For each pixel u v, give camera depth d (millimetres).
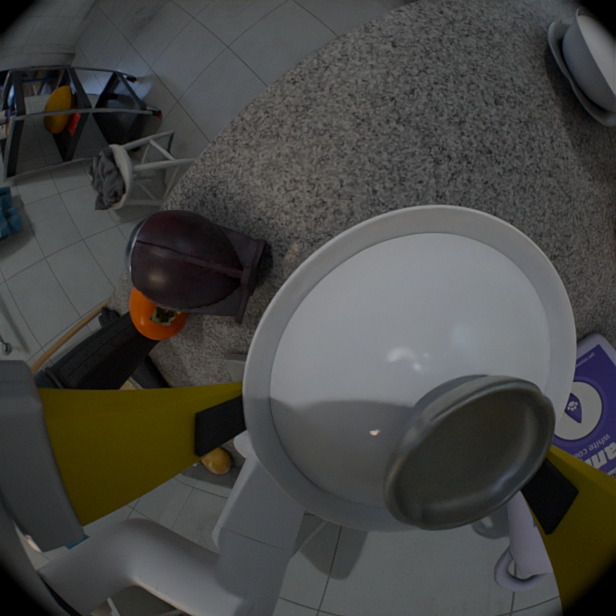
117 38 593
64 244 633
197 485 616
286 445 61
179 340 317
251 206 192
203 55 713
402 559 204
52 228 591
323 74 124
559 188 109
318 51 113
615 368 95
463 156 129
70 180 687
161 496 576
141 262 145
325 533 313
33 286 487
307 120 146
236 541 130
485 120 109
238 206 195
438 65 98
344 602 167
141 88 834
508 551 88
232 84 796
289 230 195
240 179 181
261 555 122
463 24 67
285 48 664
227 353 299
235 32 629
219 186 189
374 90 123
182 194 200
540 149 101
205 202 200
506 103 95
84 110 483
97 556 62
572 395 128
